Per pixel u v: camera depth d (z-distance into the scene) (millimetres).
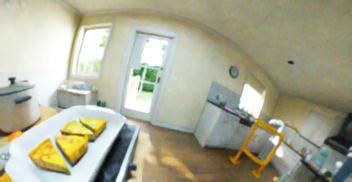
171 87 1910
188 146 1789
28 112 162
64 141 143
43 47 600
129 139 280
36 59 581
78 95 1444
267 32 445
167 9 1008
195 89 1917
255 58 1296
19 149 58
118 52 1560
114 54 1572
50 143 118
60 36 822
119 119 300
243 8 370
